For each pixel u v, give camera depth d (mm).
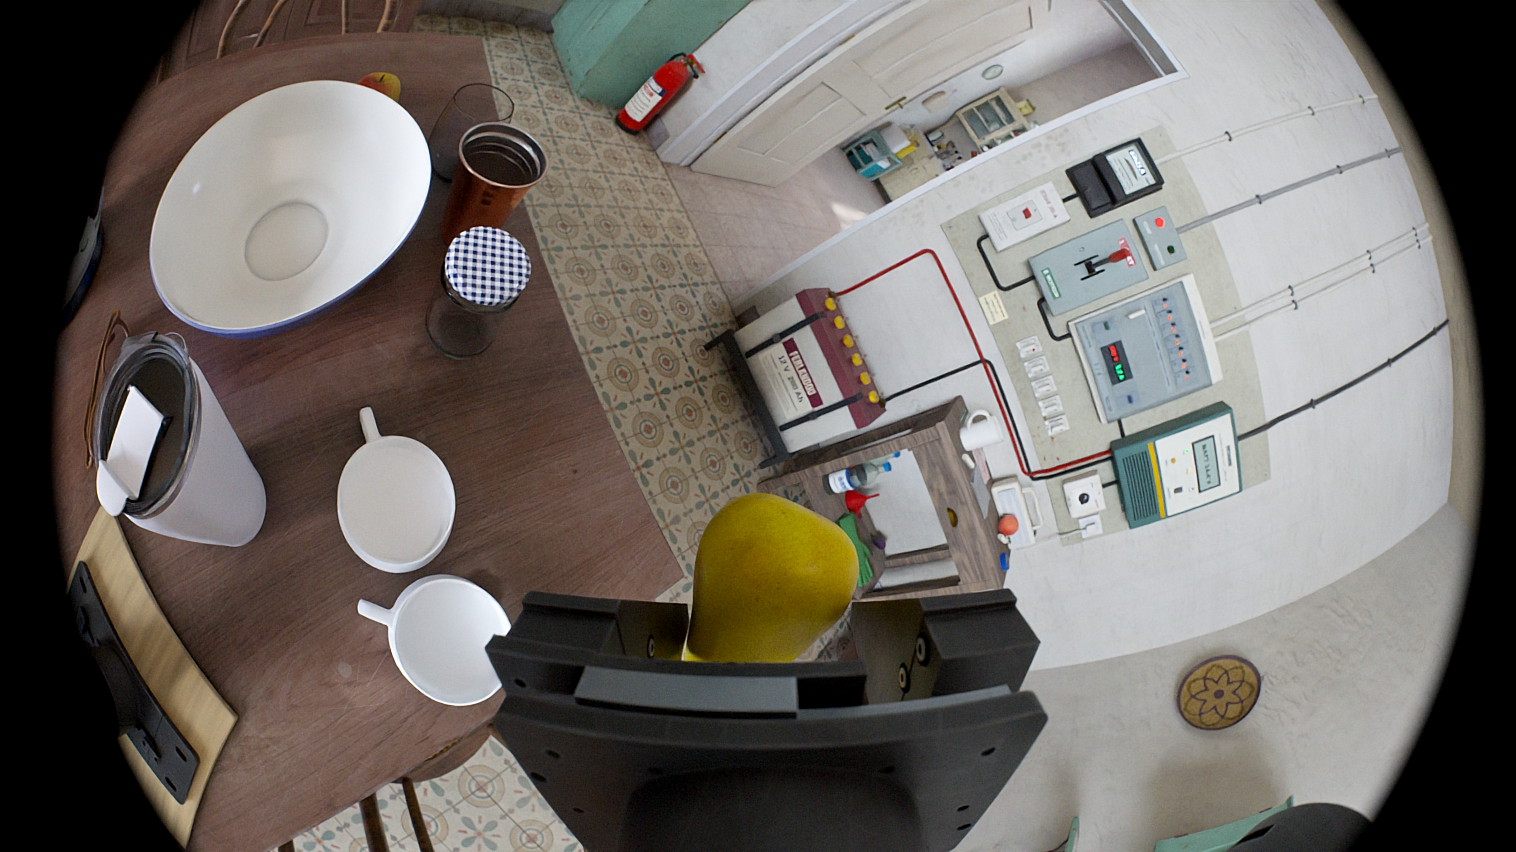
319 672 181
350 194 254
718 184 2227
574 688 77
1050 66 3355
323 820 117
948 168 4550
